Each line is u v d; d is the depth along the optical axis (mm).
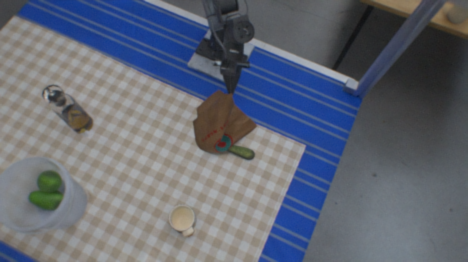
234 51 953
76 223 1025
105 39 1270
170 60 1245
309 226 1042
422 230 1840
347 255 1782
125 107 1170
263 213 1051
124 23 1299
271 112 1179
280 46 2250
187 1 2366
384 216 1861
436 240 1823
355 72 2193
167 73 1224
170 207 1050
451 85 2178
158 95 1190
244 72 1235
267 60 1257
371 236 1820
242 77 1227
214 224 1035
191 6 2351
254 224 1039
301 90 1214
